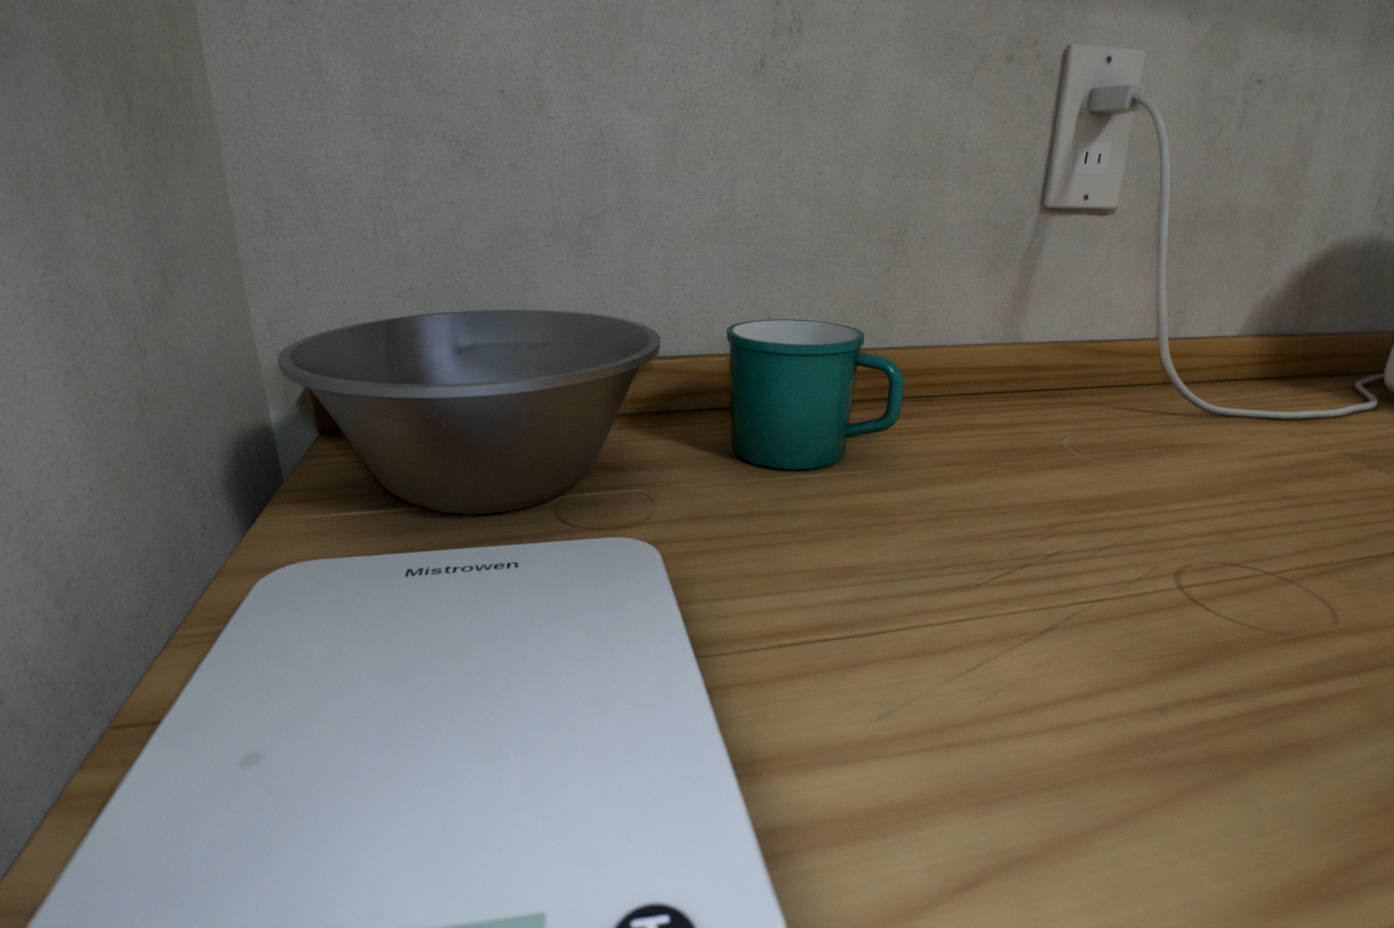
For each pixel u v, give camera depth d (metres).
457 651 0.237
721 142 0.507
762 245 0.540
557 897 0.155
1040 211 0.581
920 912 0.171
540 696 0.217
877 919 0.169
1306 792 0.203
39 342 0.258
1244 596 0.306
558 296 0.519
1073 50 0.531
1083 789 0.206
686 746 0.198
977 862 0.184
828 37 0.497
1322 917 0.166
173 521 0.352
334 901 0.152
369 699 0.214
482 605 0.263
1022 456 0.466
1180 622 0.287
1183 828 0.193
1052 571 0.326
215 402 0.413
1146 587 0.313
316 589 0.272
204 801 0.176
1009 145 0.555
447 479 0.347
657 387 0.538
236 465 0.437
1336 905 0.169
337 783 0.183
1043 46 0.533
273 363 0.491
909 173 0.545
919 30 0.509
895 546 0.348
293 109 0.441
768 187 0.525
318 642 0.240
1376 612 0.293
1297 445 0.493
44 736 0.243
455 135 0.467
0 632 0.227
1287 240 0.647
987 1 0.512
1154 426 0.529
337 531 0.357
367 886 0.156
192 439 0.380
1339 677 0.253
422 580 0.279
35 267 0.258
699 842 0.169
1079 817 0.197
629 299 0.532
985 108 0.540
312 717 0.206
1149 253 0.618
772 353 0.409
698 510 0.385
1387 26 0.592
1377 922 0.164
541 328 0.475
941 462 0.454
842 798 0.204
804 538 0.355
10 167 0.245
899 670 0.259
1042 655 0.267
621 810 0.177
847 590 0.310
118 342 0.313
